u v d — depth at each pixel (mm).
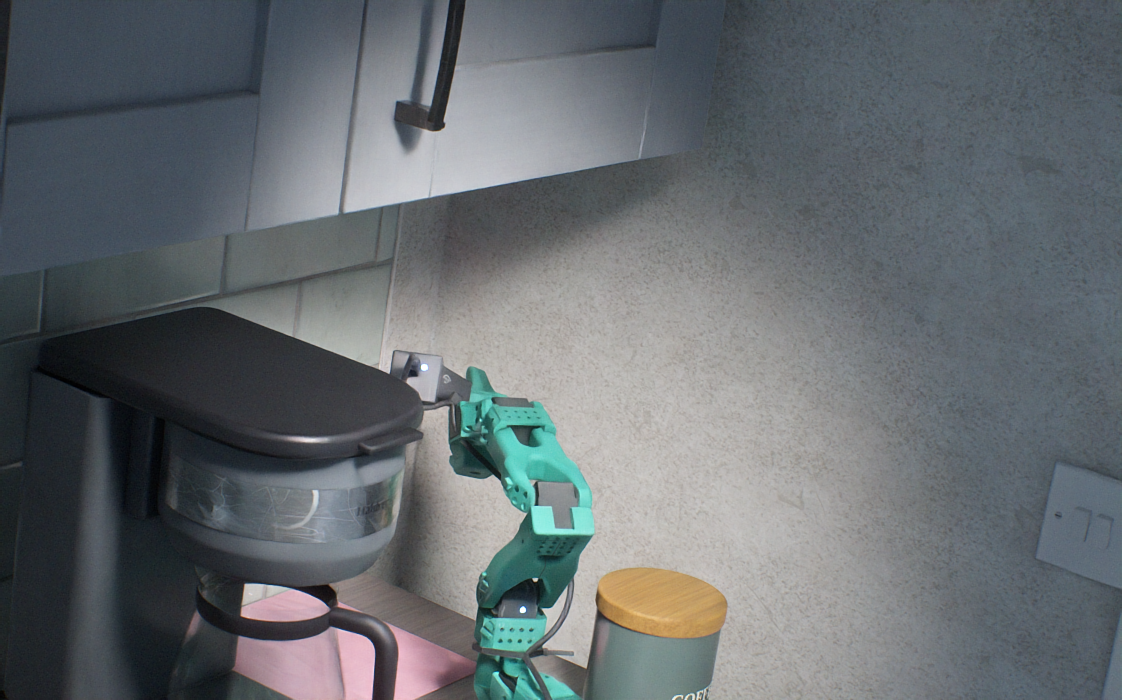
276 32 1594
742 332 2189
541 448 2013
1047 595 2060
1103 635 2037
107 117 1494
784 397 2175
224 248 2102
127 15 1497
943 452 2094
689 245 2206
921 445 2105
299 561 1784
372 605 2313
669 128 2011
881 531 2141
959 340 2068
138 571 1904
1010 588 2079
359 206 1716
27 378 1954
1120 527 2002
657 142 2003
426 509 2432
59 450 1848
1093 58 1959
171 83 1545
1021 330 2034
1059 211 1997
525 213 2303
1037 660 2076
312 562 1787
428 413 2411
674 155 2199
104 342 1867
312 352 1915
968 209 2043
